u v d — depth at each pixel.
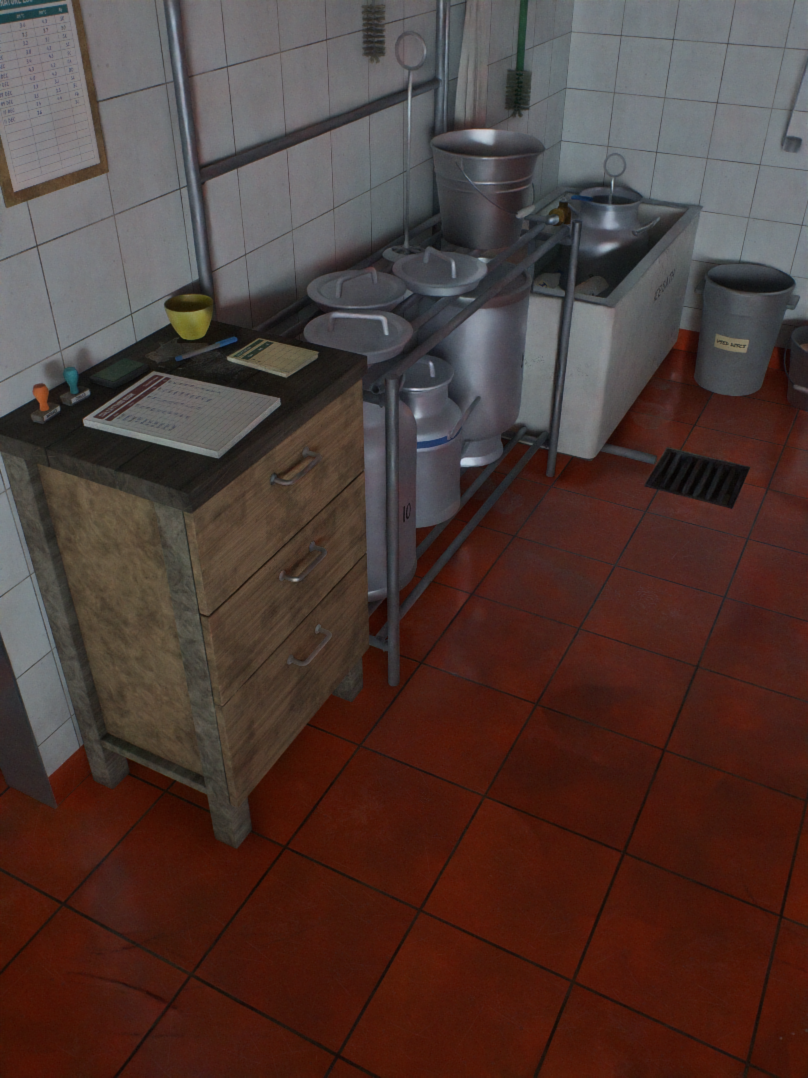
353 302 2.279
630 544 3.000
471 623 2.692
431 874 2.031
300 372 1.866
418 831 2.121
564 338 3.021
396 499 2.151
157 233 1.952
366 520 2.360
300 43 2.203
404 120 2.731
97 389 1.806
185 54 1.824
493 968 1.861
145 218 1.910
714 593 2.802
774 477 3.322
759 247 3.790
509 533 3.048
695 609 2.743
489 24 3.049
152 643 1.852
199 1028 1.765
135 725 2.053
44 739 2.070
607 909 1.964
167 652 1.844
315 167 2.395
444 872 2.035
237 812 2.035
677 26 3.522
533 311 3.104
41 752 2.073
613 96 3.751
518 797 2.197
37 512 1.759
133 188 1.858
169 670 1.874
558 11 3.531
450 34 2.835
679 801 2.188
